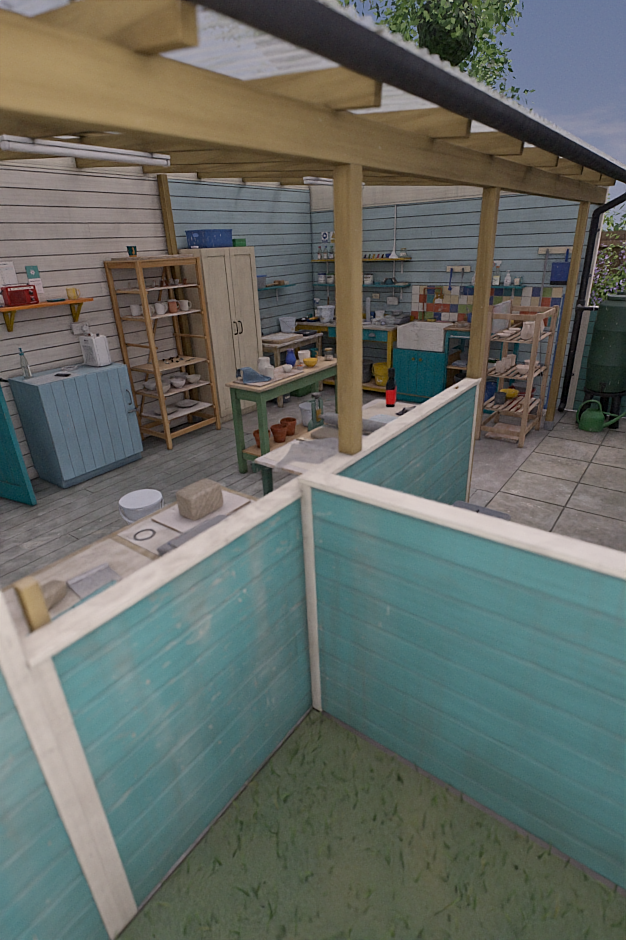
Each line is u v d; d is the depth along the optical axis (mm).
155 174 4755
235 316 5405
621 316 4575
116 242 4580
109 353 4386
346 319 1752
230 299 5296
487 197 2558
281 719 1956
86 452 4260
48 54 839
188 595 1389
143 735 1367
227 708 1652
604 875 1527
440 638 1578
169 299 5153
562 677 1369
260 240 6000
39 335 4221
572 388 5482
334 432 2683
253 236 5897
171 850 1579
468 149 2178
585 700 1349
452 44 8857
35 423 4086
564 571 1253
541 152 2794
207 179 5216
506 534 1310
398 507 1476
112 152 2617
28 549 3393
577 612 1271
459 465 3007
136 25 920
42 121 901
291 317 6541
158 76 999
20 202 3894
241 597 1582
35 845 1164
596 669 1297
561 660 1349
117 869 1397
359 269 1708
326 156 1451
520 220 5203
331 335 6419
